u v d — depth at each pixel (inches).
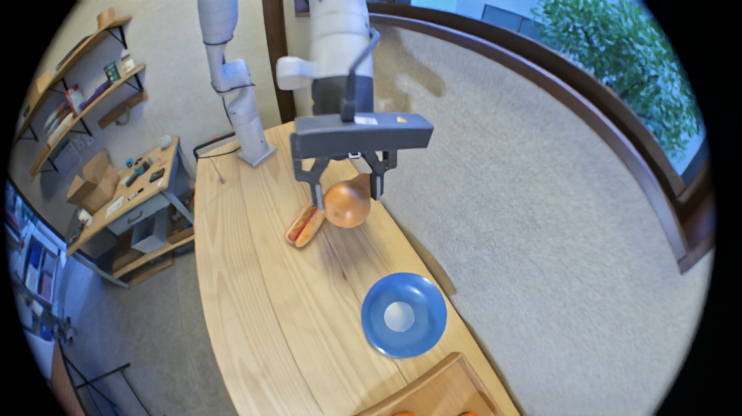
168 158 32.53
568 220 5.97
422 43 9.00
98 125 18.99
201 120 38.92
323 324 15.44
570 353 6.03
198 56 27.06
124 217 25.74
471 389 11.91
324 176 24.65
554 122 5.22
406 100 12.73
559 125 5.07
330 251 19.23
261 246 19.02
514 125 6.99
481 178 9.99
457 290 15.62
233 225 20.12
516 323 10.14
